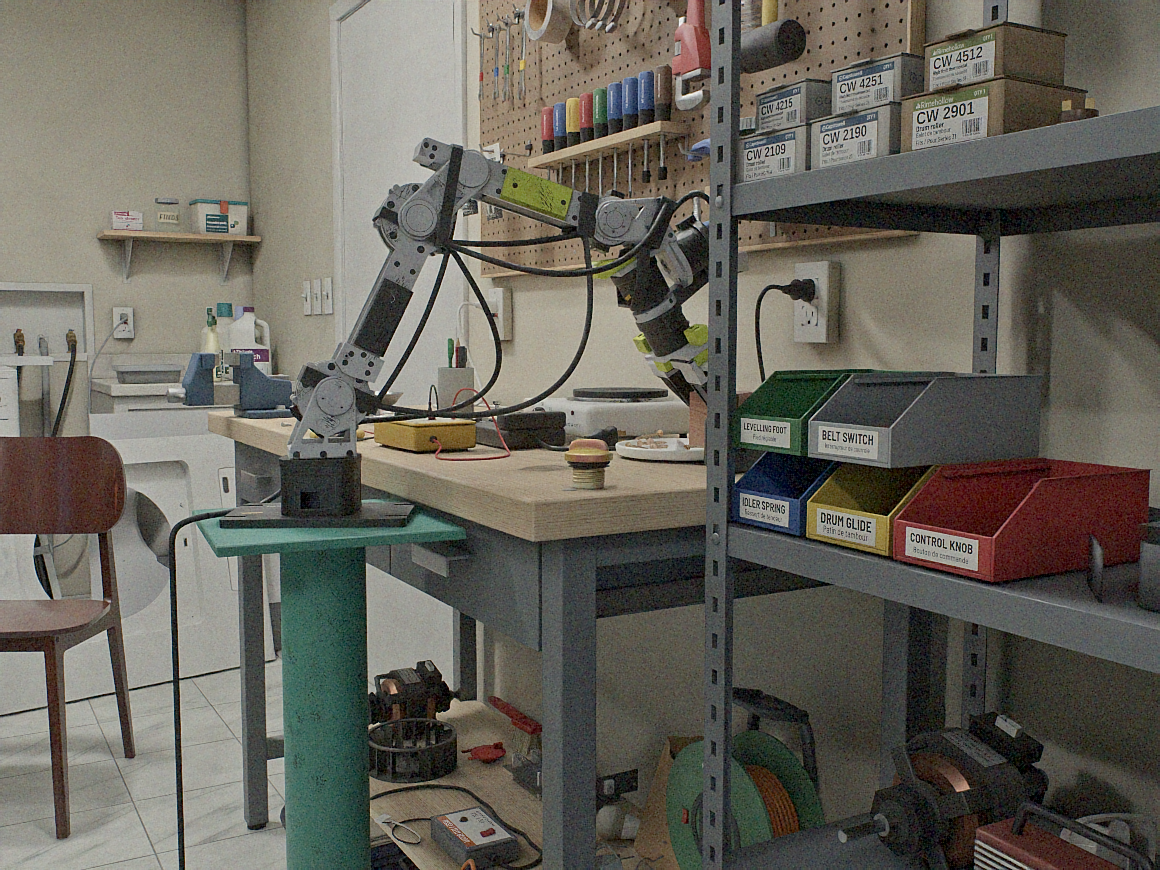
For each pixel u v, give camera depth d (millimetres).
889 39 1479
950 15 1423
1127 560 949
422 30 2906
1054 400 1316
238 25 4427
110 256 4261
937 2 1441
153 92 4292
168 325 4383
